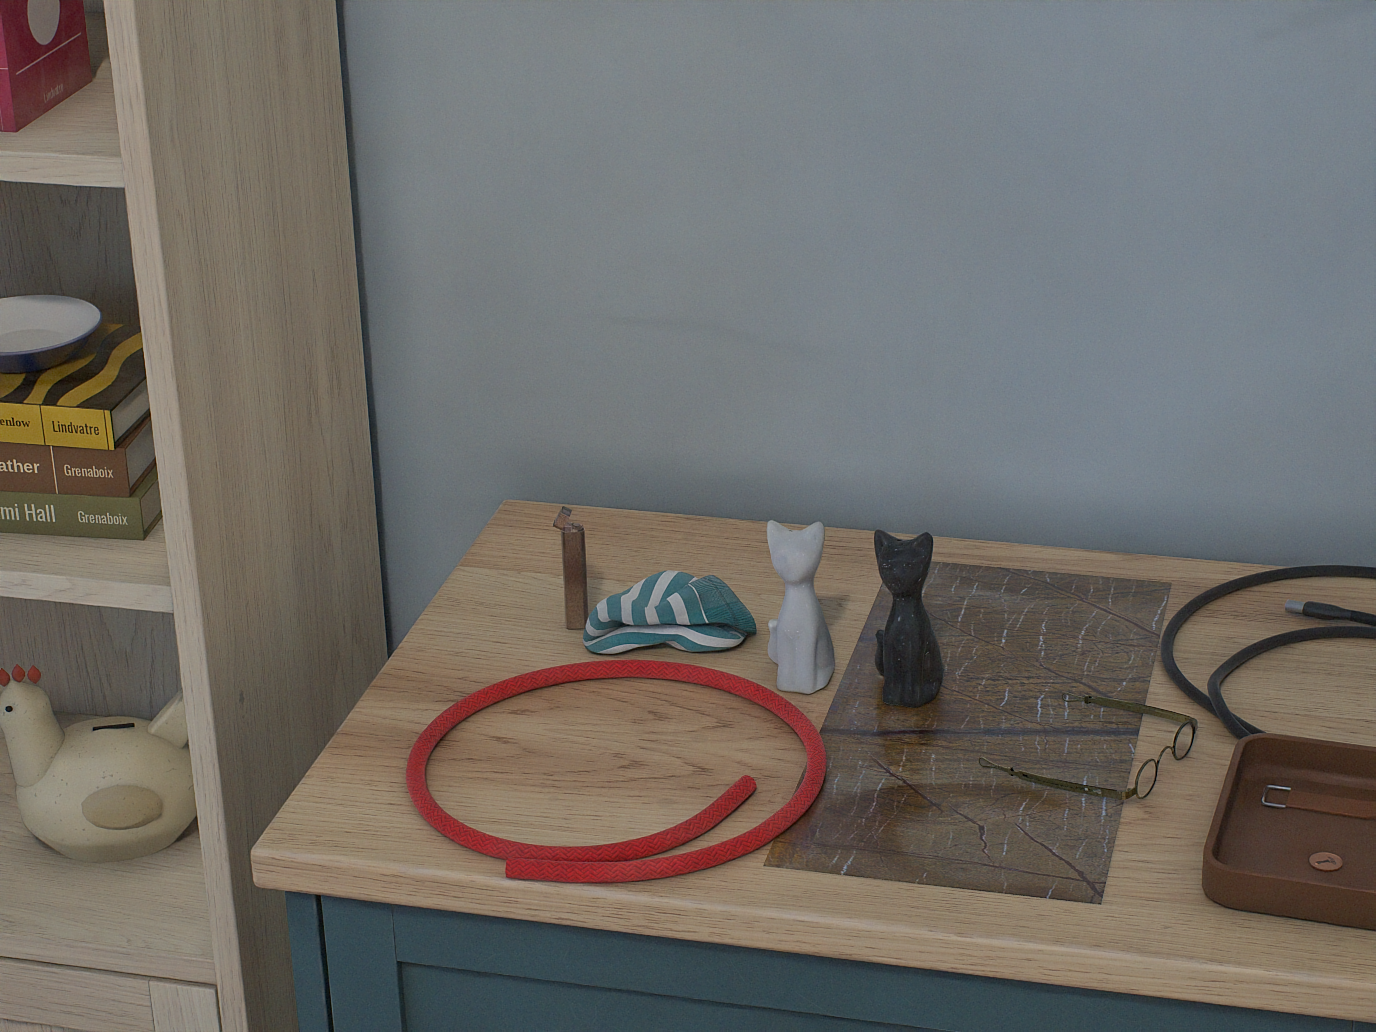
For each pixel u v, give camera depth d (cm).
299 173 193.6
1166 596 194.1
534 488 214.0
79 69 183.9
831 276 200.8
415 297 209.6
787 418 206.4
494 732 179.7
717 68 196.3
